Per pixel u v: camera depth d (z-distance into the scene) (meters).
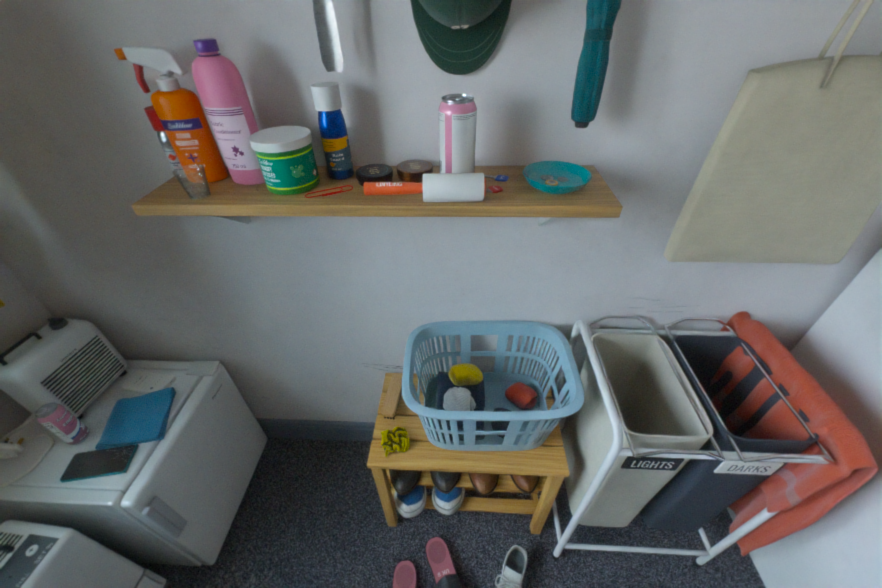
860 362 0.884
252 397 1.404
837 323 0.939
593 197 0.662
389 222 0.892
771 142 0.665
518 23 0.632
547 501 1.092
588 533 1.264
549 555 1.218
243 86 0.648
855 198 0.715
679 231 0.781
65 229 0.955
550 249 0.916
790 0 0.595
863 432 0.875
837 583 0.929
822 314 1.001
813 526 0.993
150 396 1.093
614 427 0.759
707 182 0.712
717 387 1.068
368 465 0.994
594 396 0.949
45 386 0.958
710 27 0.622
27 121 0.783
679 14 0.613
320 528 1.295
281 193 0.695
